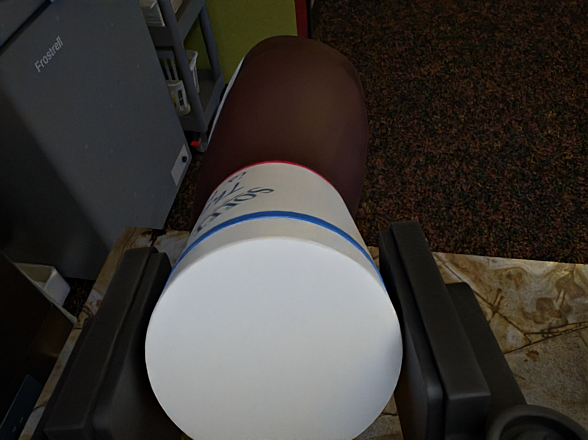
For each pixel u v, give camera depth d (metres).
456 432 0.061
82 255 1.413
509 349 0.508
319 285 0.069
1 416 1.021
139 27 1.390
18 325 1.045
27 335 1.074
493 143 1.814
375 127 1.932
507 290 0.552
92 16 1.168
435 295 0.071
